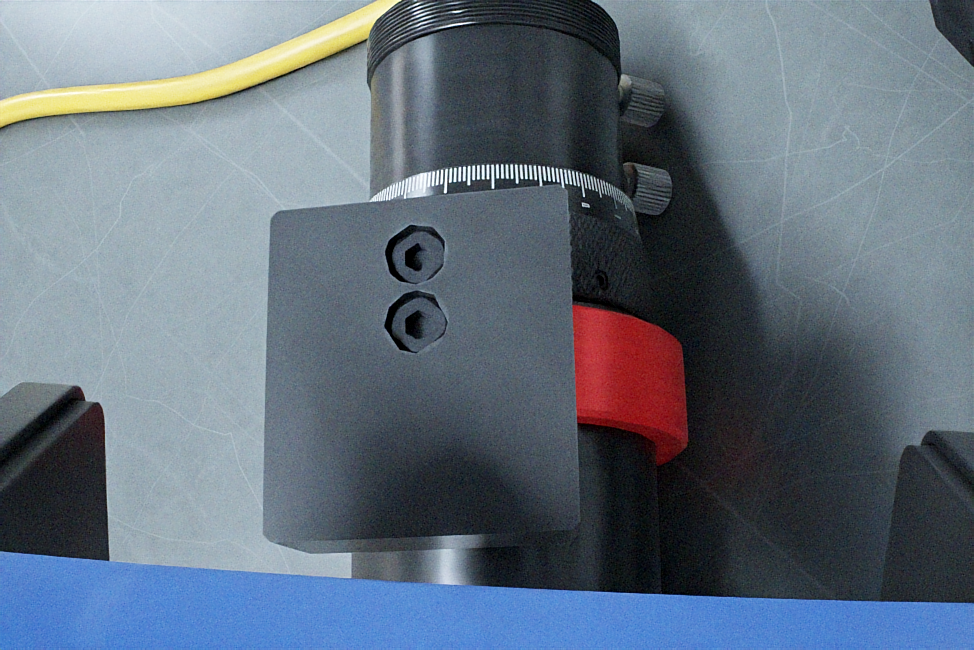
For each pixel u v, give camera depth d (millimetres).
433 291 152
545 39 204
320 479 149
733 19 239
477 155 197
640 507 189
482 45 202
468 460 146
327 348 153
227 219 273
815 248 221
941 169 216
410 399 149
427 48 205
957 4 194
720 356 223
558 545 179
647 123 236
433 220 155
